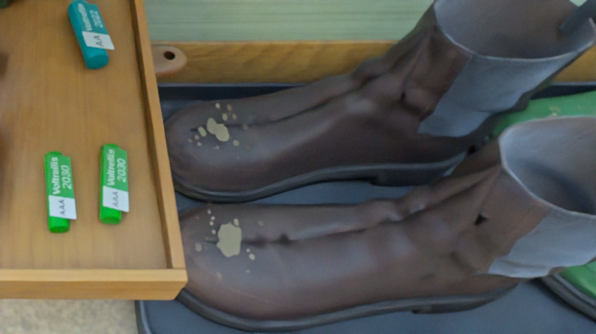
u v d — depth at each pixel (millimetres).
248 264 359
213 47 454
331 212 354
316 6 420
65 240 256
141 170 277
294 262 351
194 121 429
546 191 337
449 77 334
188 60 467
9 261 250
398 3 416
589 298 368
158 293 247
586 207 321
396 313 385
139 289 243
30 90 309
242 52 458
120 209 255
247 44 452
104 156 268
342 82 393
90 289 243
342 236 343
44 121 296
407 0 414
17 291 245
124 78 313
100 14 330
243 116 427
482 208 287
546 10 344
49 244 255
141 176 275
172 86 479
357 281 334
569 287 372
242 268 358
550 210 259
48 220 256
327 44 451
